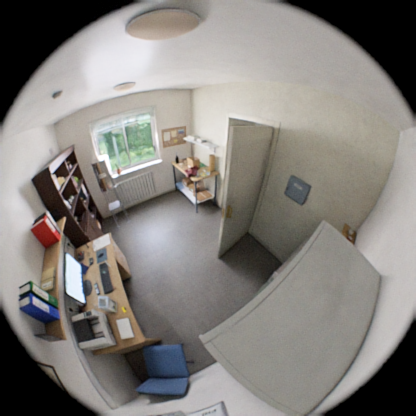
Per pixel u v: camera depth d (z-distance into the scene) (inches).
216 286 81.61
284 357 7.09
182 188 140.92
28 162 21.84
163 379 27.31
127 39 6.98
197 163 114.43
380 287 8.80
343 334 6.74
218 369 35.62
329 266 13.75
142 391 15.30
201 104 94.34
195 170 107.66
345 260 14.01
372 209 31.52
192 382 29.93
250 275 86.97
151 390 16.93
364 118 20.51
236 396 11.45
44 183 33.28
